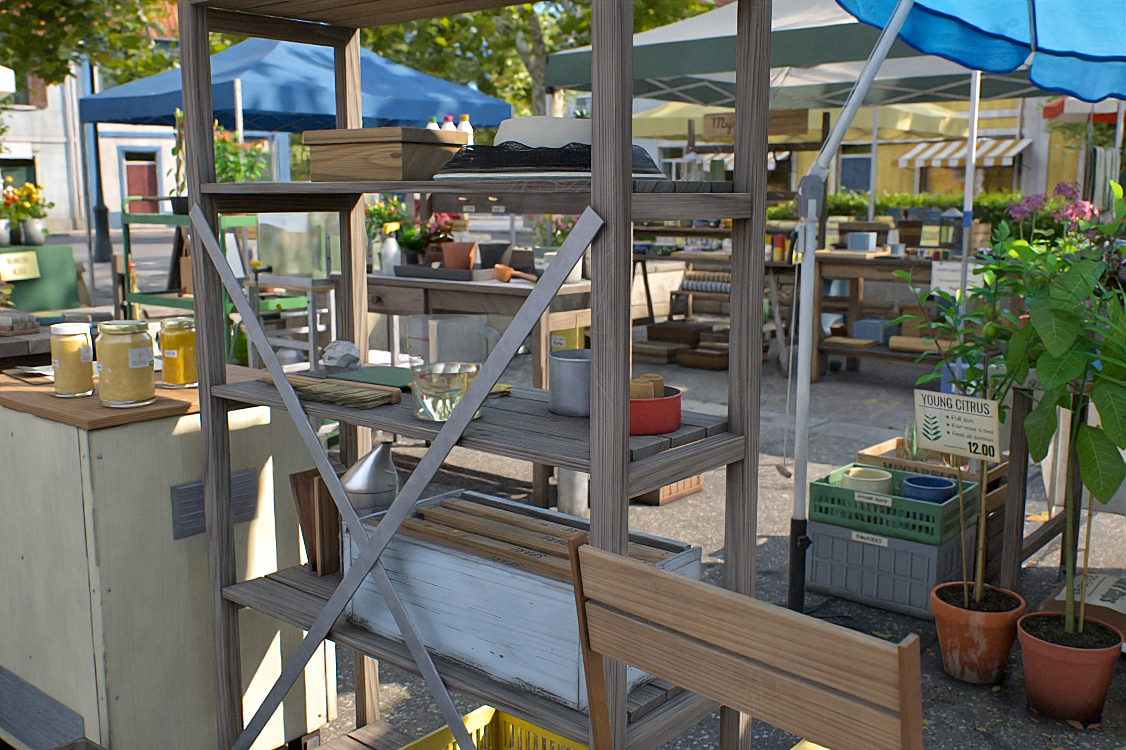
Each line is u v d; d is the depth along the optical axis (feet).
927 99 29.566
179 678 6.665
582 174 4.566
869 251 22.595
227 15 5.943
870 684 2.988
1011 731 7.994
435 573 5.267
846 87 30.980
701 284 31.871
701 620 3.402
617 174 4.129
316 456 5.505
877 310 27.859
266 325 23.892
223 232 17.086
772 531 12.737
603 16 4.056
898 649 2.867
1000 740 7.862
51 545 6.533
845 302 28.396
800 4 23.938
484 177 4.635
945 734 7.949
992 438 8.065
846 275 22.080
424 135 5.572
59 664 6.668
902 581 10.180
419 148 5.583
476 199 15.763
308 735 7.527
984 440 8.122
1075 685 8.033
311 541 6.495
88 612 6.327
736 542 5.201
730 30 23.299
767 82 4.895
